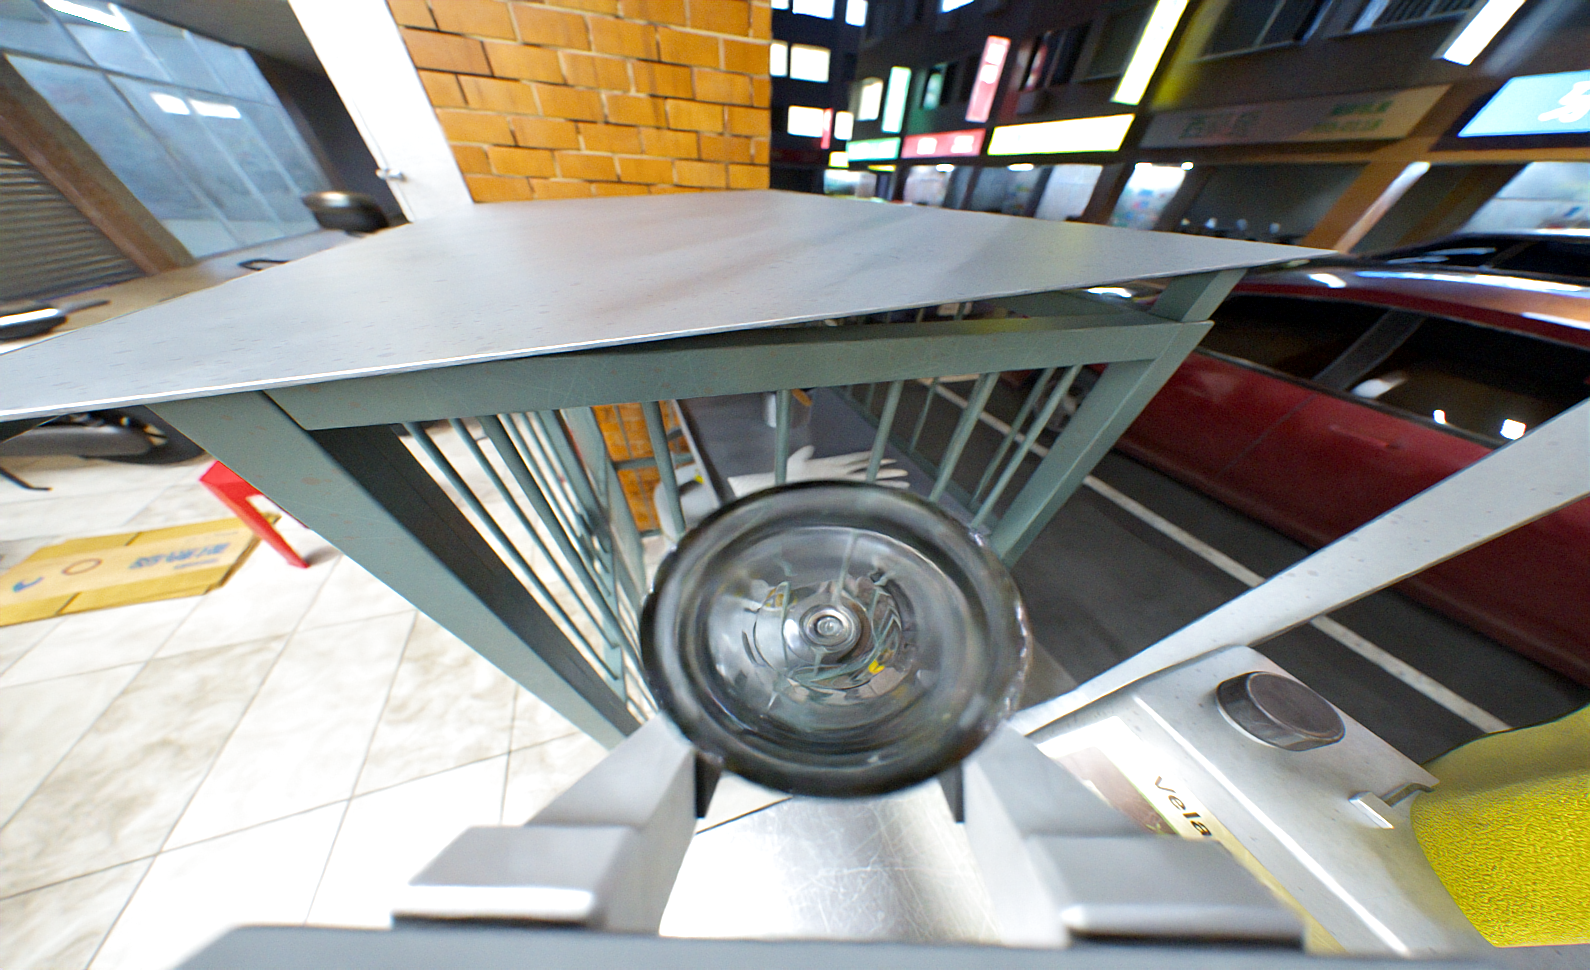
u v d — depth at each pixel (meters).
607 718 0.477
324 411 0.157
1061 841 0.053
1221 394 2.072
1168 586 1.872
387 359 0.133
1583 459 0.168
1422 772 0.195
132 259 4.598
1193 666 0.234
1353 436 1.700
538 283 0.217
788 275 0.216
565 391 0.180
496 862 0.051
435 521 0.234
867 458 0.601
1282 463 1.937
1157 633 1.663
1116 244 0.262
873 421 0.719
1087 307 0.331
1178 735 0.203
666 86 0.810
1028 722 0.400
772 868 0.306
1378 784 0.190
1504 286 1.663
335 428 0.177
